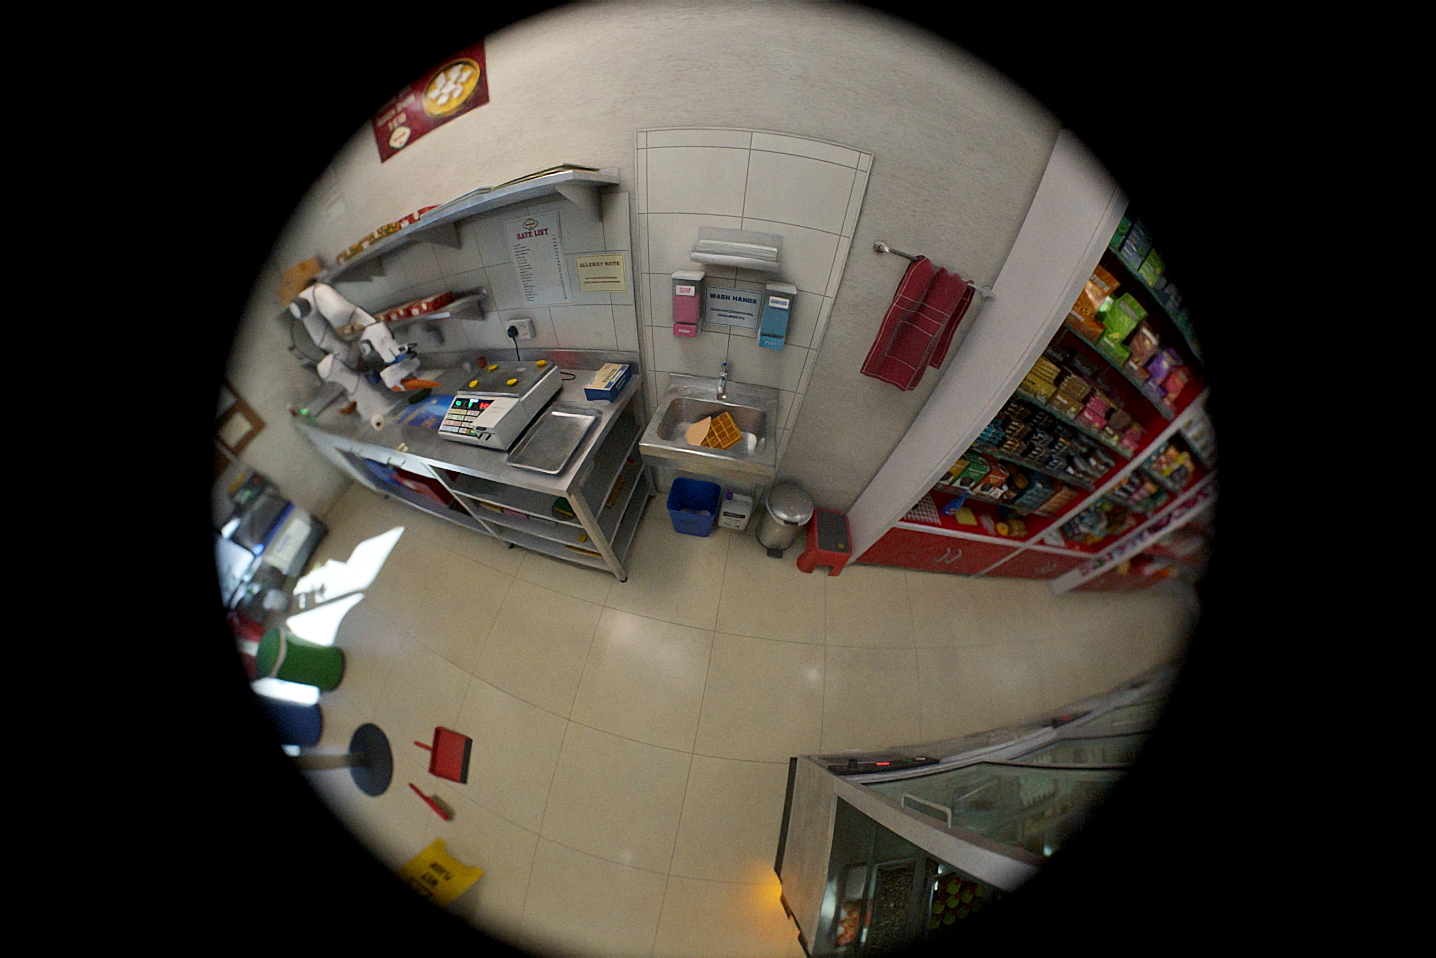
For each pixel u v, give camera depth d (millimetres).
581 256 758
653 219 658
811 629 1345
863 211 548
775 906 483
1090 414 536
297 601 845
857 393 1035
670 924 415
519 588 1336
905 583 1522
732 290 816
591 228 682
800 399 1109
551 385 960
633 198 610
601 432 890
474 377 882
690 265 768
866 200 521
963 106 229
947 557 1351
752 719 1060
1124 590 1183
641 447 914
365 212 457
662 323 945
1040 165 244
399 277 746
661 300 875
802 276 740
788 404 1140
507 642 1146
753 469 909
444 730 769
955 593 1474
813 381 1038
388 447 781
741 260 655
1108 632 1128
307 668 530
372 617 1011
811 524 1535
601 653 1196
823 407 1122
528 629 1209
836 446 1273
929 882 184
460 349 1095
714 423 1087
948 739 851
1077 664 1033
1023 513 1145
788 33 205
